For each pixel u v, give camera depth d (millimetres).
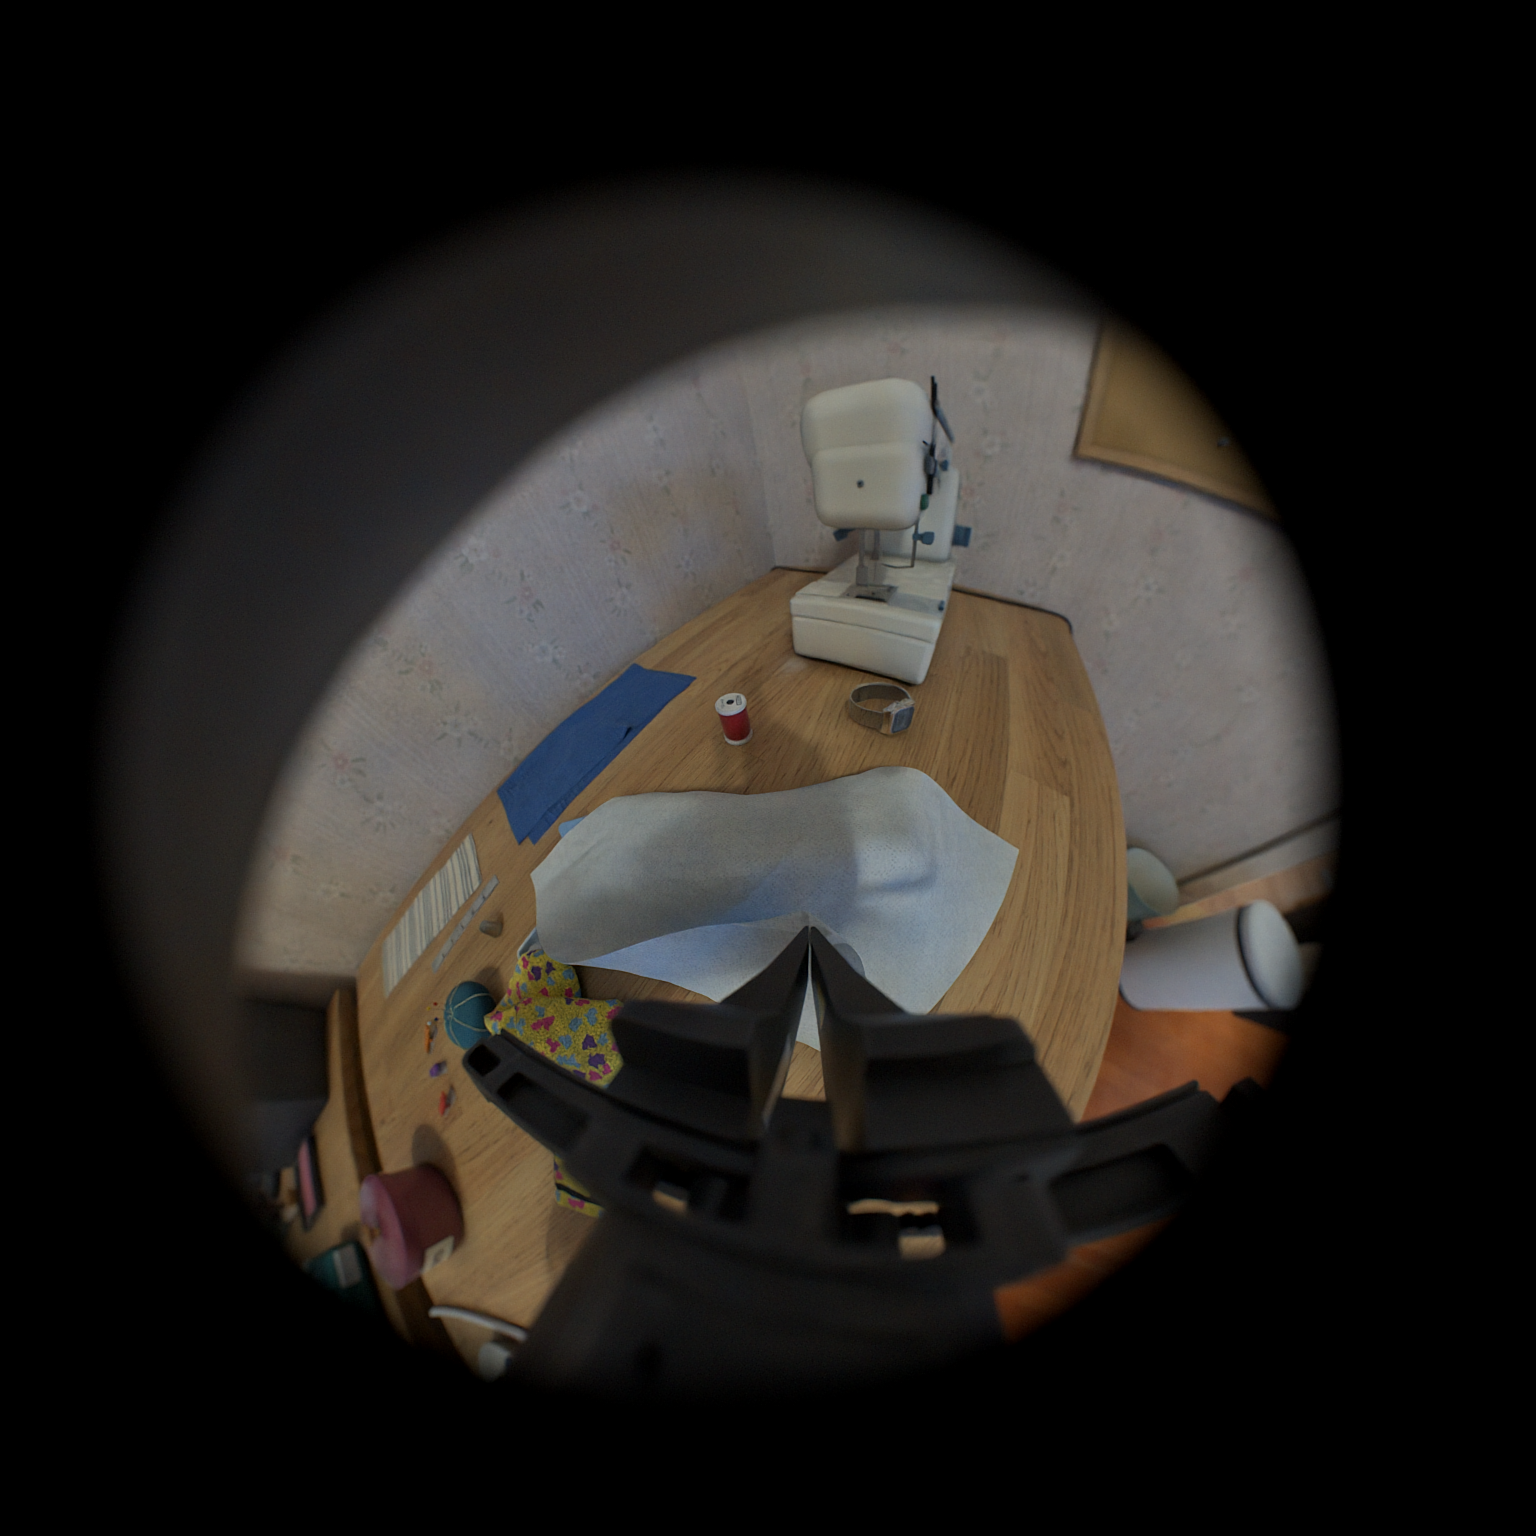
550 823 284
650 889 170
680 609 522
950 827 155
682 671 394
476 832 318
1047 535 214
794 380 247
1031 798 157
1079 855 119
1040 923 112
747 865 141
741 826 165
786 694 303
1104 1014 60
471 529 209
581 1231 60
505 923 224
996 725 204
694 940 131
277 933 135
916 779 172
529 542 270
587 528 314
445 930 236
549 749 369
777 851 141
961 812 168
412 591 196
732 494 450
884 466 118
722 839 160
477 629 280
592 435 228
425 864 331
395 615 193
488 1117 114
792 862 135
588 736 359
